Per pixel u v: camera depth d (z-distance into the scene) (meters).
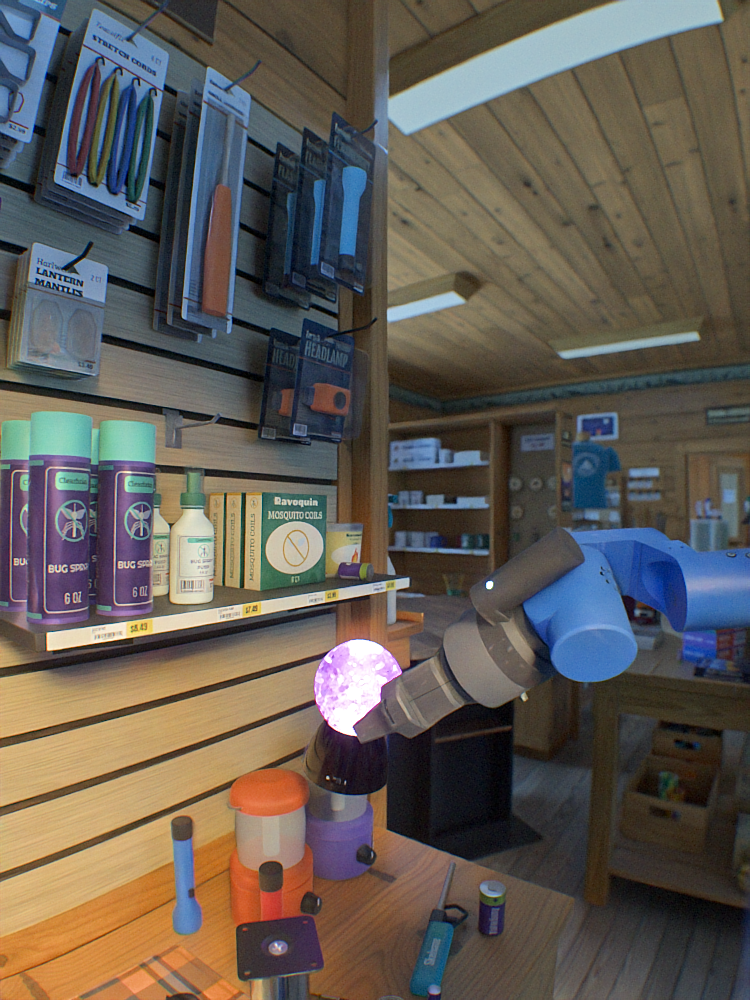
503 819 2.245
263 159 0.846
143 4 0.650
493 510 3.235
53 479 0.457
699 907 1.673
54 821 0.578
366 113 1.019
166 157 0.703
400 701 0.499
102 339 0.653
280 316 0.879
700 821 1.759
